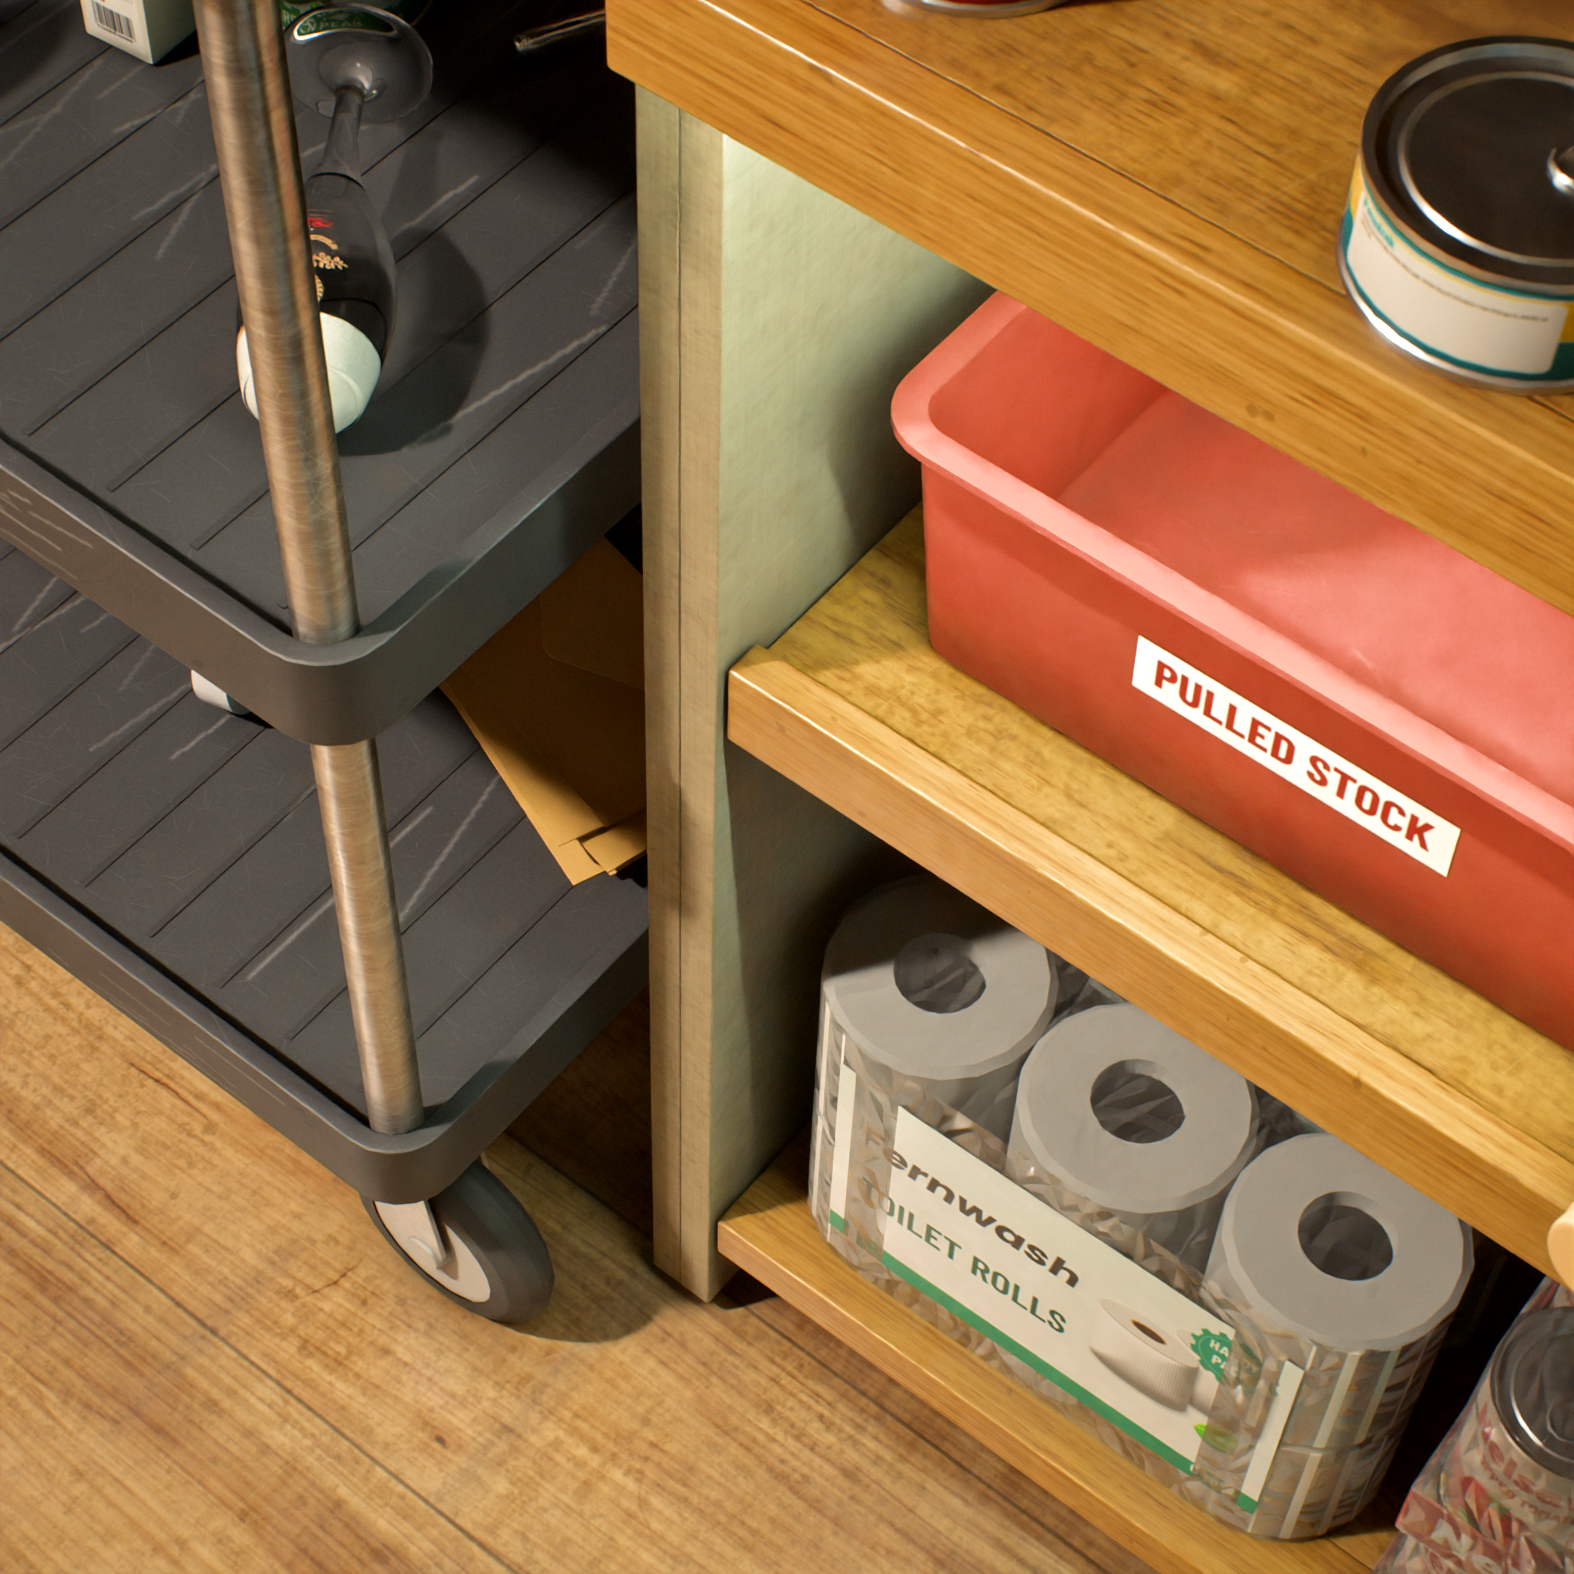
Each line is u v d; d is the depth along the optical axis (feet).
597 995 4.870
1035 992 4.545
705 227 3.314
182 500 3.963
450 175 4.312
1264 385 2.630
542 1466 5.136
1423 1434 4.861
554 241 4.240
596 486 3.965
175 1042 4.887
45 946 4.995
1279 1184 4.371
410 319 4.154
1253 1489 4.631
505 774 5.146
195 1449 5.140
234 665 3.818
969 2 2.760
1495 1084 3.629
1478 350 2.500
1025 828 3.775
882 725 3.860
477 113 4.385
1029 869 3.750
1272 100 2.720
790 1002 4.787
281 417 3.420
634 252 4.235
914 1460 5.156
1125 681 3.713
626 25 2.870
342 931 4.261
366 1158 4.677
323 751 3.914
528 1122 5.507
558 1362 5.243
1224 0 2.794
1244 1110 4.438
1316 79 2.736
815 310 3.579
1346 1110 3.645
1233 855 3.807
